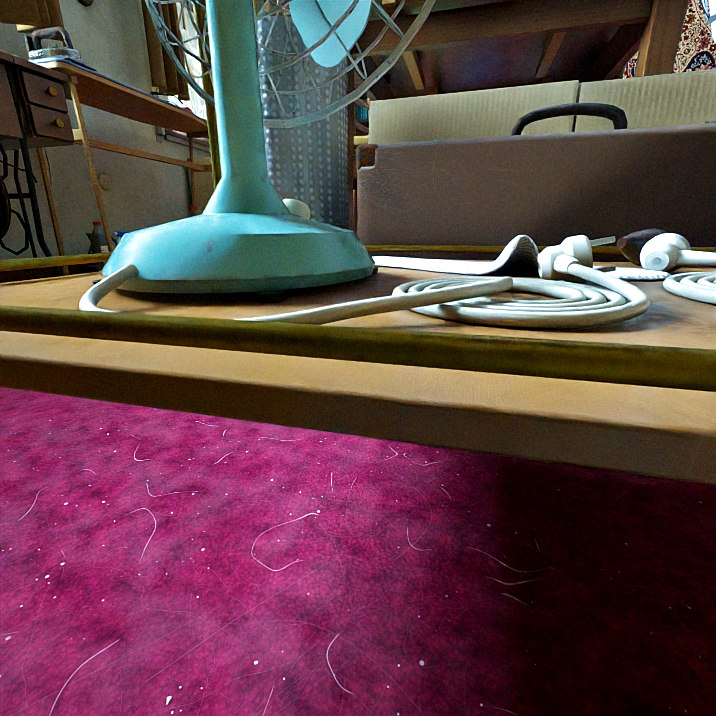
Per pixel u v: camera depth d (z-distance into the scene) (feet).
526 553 1.000
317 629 0.813
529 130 1.965
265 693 0.702
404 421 0.293
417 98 2.088
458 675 0.728
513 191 1.557
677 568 0.953
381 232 1.746
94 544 1.036
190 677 0.728
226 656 0.763
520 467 1.357
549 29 2.574
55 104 4.525
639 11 2.429
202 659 0.758
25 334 0.471
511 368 0.248
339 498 1.207
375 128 2.179
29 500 1.206
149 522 1.113
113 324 0.326
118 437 1.568
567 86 1.882
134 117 7.027
